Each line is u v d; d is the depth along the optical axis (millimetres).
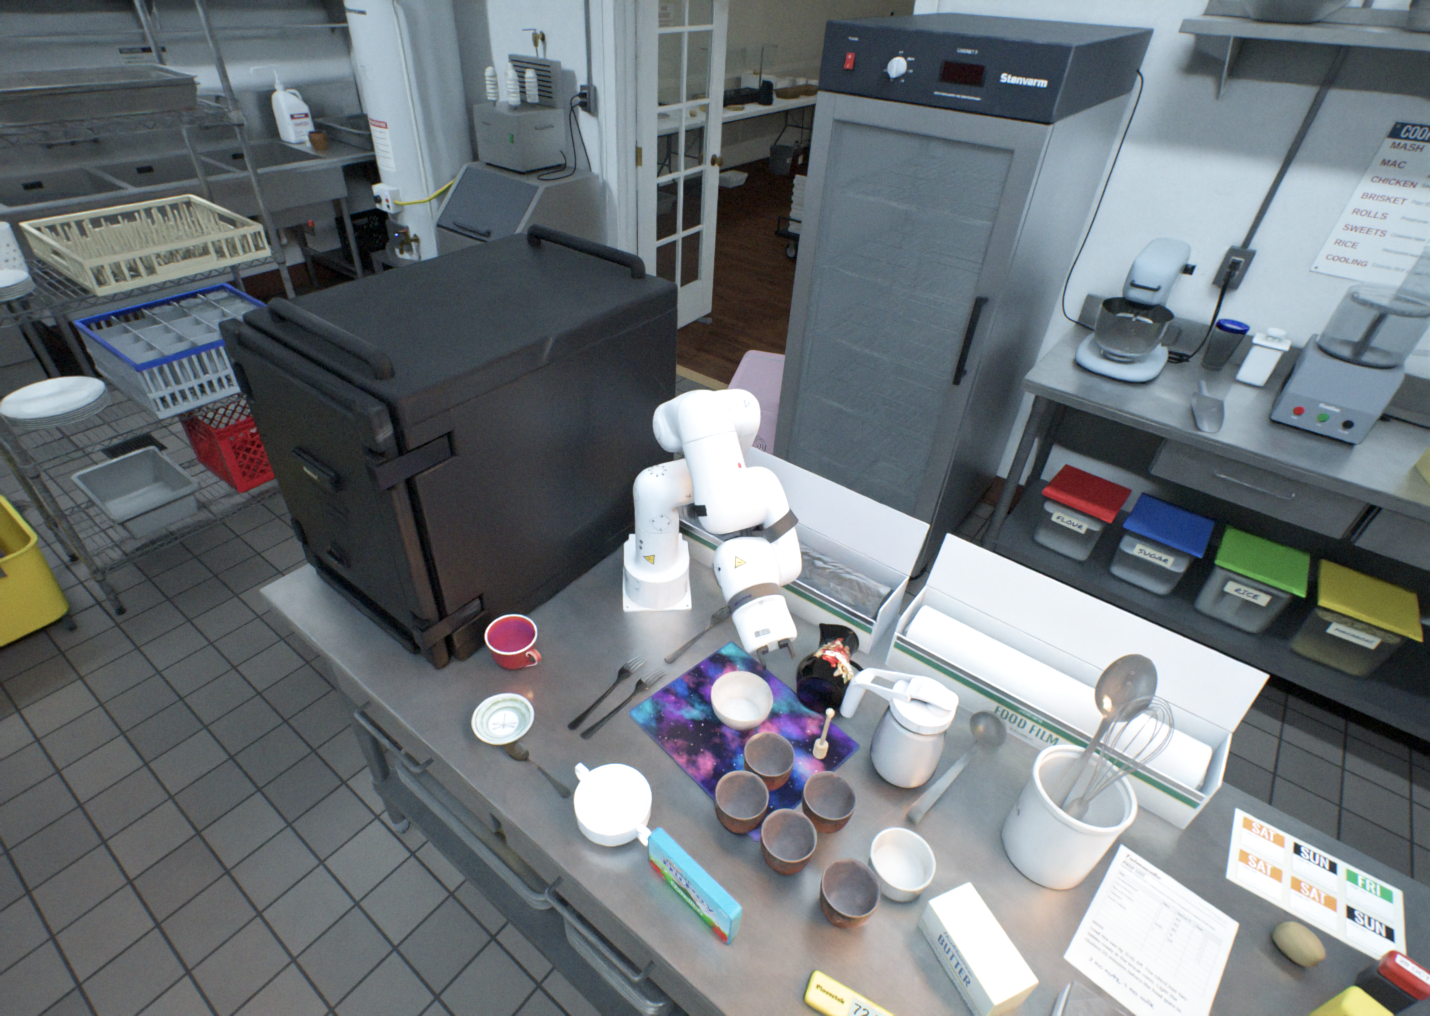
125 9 3644
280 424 1150
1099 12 2210
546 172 3624
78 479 2557
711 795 1089
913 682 1043
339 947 1712
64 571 2658
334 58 4469
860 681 1082
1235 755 2236
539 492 1242
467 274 1307
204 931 1729
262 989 1640
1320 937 970
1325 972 937
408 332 1108
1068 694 1150
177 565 2705
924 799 1074
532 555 1296
